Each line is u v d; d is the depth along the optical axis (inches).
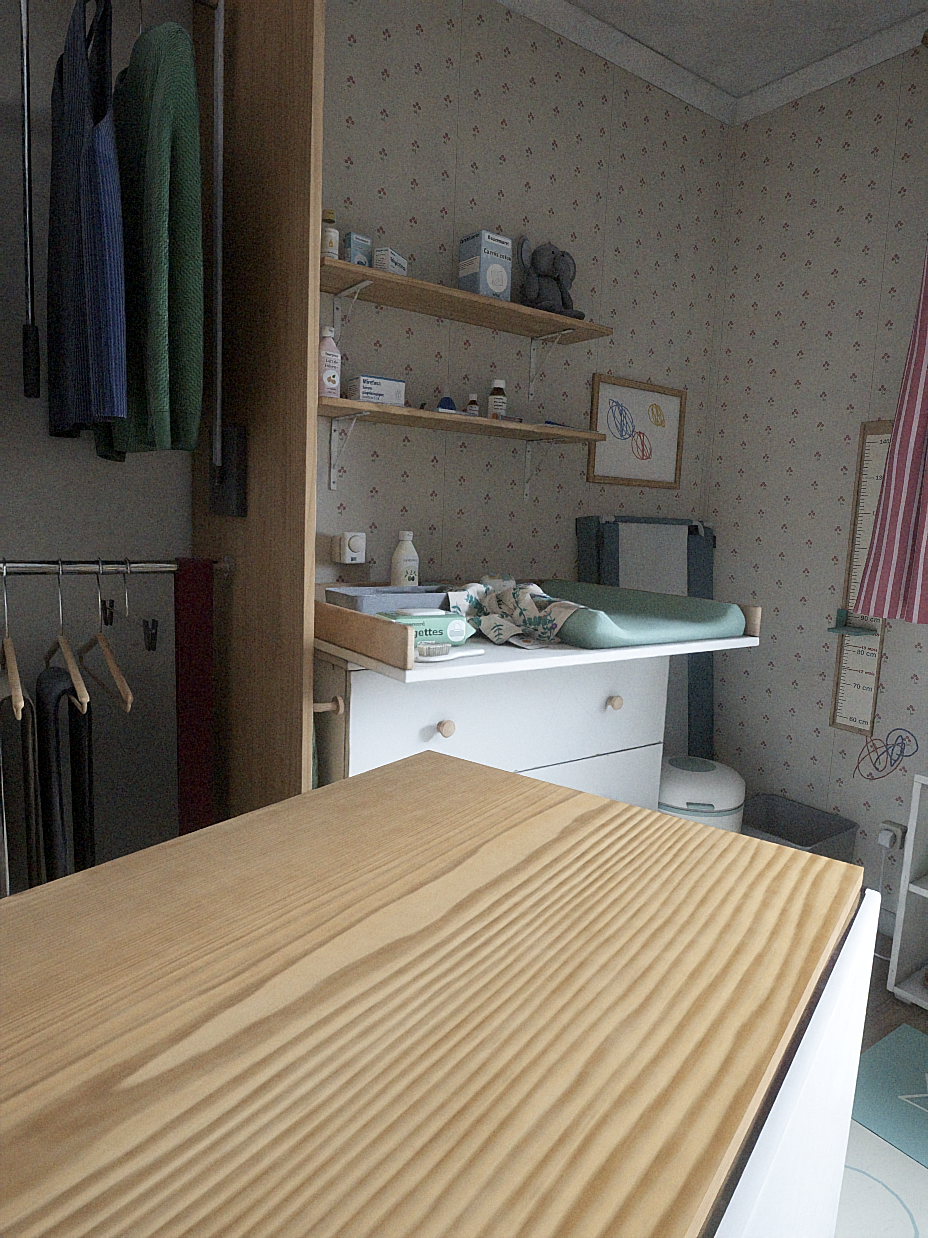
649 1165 16.84
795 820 93.65
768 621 96.87
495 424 73.22
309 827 34.14
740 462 99.16
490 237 72.20
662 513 99.64
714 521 102.85
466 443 80.52
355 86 68.43
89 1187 15.62
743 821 93.59
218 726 61.19
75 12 42.71
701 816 77.93
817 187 88.90
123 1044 19.88
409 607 59.87
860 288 85.43
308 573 46.13
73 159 44.14
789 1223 21.63
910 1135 56.57
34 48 53.76
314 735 56.07
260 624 52.39
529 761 65.99
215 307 53.29
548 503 88.16
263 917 26.46
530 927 26.60
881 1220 49.33
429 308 73.23
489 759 63.35
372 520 75.33
